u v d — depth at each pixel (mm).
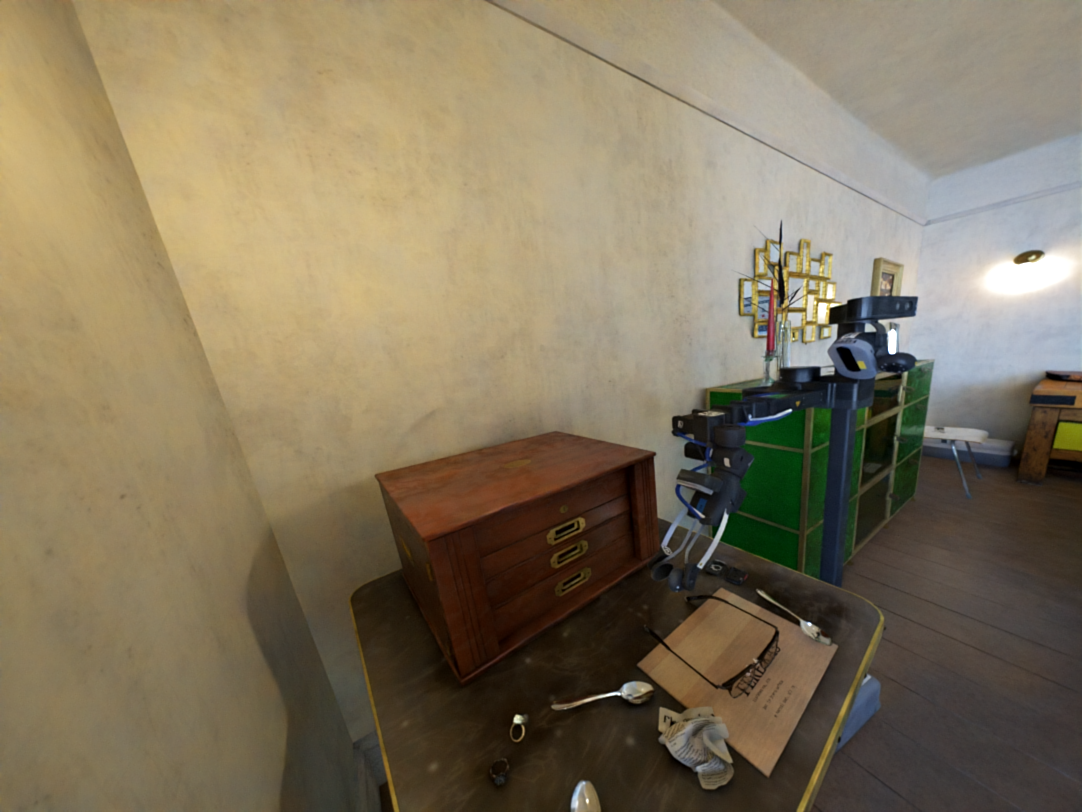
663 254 1141
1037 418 2023
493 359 864
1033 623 1141
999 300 2414
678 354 1254
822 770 353
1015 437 2500
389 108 674
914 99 1619
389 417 751
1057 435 1976
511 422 917
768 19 1158
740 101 1248
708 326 1328
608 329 1056
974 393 2612
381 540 777
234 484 543
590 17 880
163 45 511
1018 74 1507
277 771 419
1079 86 1617
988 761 791
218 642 373
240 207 579
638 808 329
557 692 448
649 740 385
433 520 448
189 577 354
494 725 414
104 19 479
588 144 928
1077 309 2174
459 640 457
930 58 1380
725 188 1269
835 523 838
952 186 2465
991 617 1177
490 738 400
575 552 602
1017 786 744
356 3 625
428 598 523
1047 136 2038
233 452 579
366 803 706
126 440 318
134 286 412
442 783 360
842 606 554
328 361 676
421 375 775
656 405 1226
